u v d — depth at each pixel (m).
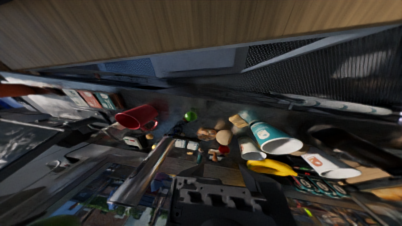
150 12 0.149
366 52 0.711
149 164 0.189
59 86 0.311
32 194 0.285
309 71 0.839
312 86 0.915
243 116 0.284
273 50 0.780
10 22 0.187
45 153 0.425
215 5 0.134
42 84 0.316
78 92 0.301
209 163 0.468
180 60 0.732
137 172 0.172
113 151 0.476
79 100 0.312
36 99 0.375
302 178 0.364
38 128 0.243
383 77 0.794
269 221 0.058
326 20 0.129
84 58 0.214
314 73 0.844
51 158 0.406
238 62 0.761
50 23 0.178
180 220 0.080
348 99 0.946
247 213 0.062
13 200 0.256
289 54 0.302
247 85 0.997
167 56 0.727
